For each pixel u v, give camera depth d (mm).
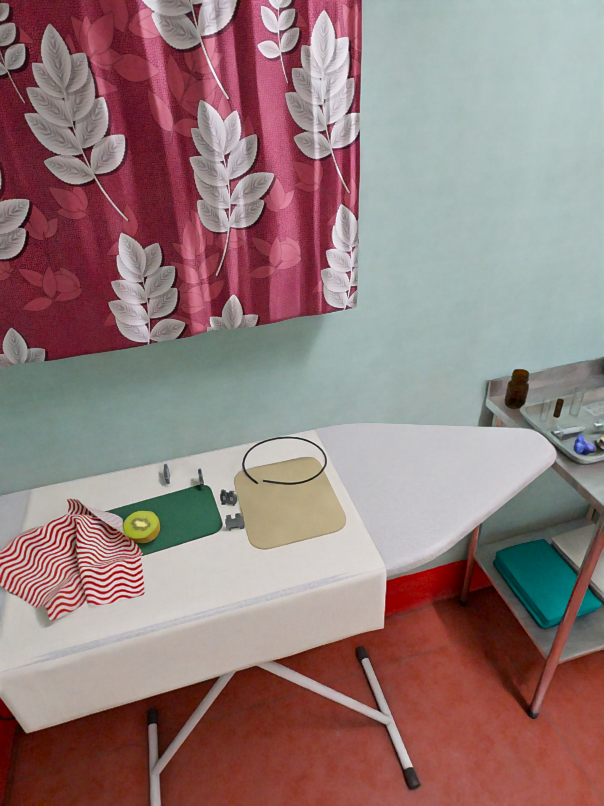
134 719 1474
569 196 1076
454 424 1329
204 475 992
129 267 807
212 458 1031
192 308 865
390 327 1125
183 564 818
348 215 860
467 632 1639
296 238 851
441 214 1020
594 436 1147
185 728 1269
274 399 1141
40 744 1433
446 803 1272
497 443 1025
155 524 838
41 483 1092
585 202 1094
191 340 1016
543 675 1319
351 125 786
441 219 1026
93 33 648
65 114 682
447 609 1710
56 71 657
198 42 681
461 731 1404
